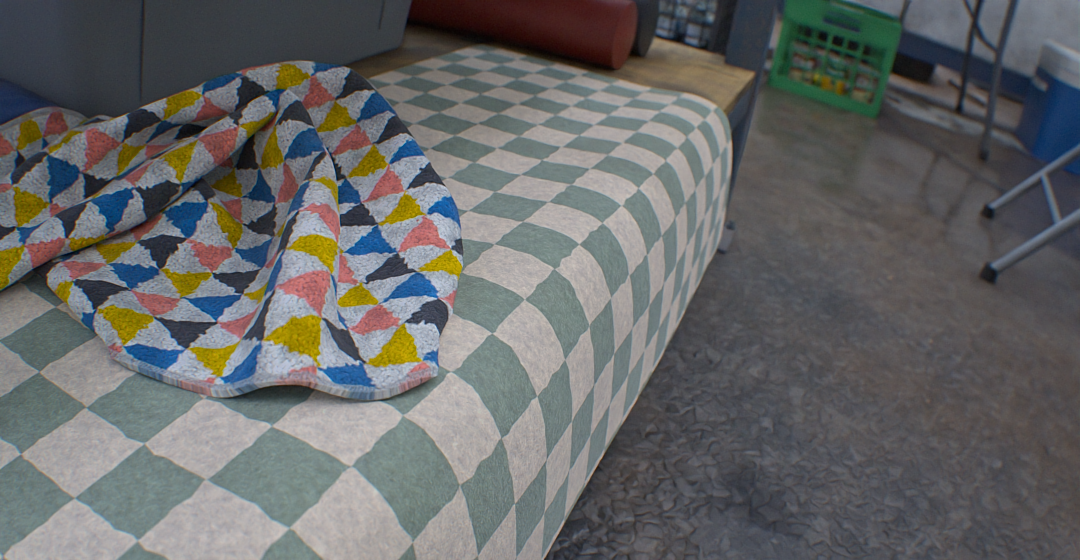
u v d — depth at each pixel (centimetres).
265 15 55.7
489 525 30.7
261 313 29.2
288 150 36.8
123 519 21.4
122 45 43.5
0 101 37.3
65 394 26.1
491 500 30.6
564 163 52.9
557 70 76.6
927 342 92.3
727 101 78.3
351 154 41.9
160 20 45.3
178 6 46.6
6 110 37.5
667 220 53.0
